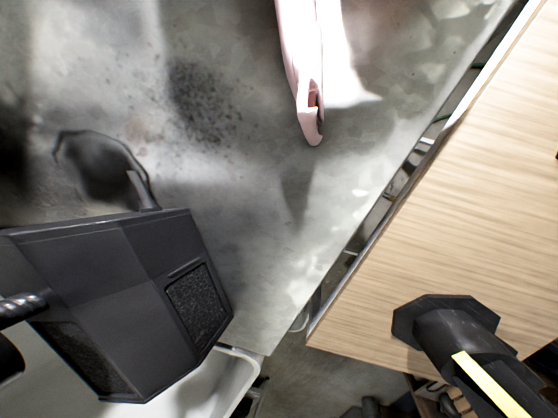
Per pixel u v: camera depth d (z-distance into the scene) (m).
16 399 0.313
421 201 0.232
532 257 0.246
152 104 0.090
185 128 0.092
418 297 0.285
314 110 0.054
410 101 0.080
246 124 0.089
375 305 0.299
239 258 0.118
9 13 0.081
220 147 0.094
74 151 0.101
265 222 0.107
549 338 0.292
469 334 0.232
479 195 0.223
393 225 0.247
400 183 0.909
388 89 0.079
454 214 0.234
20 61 0.088
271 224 0.107
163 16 0.077
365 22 0.072
